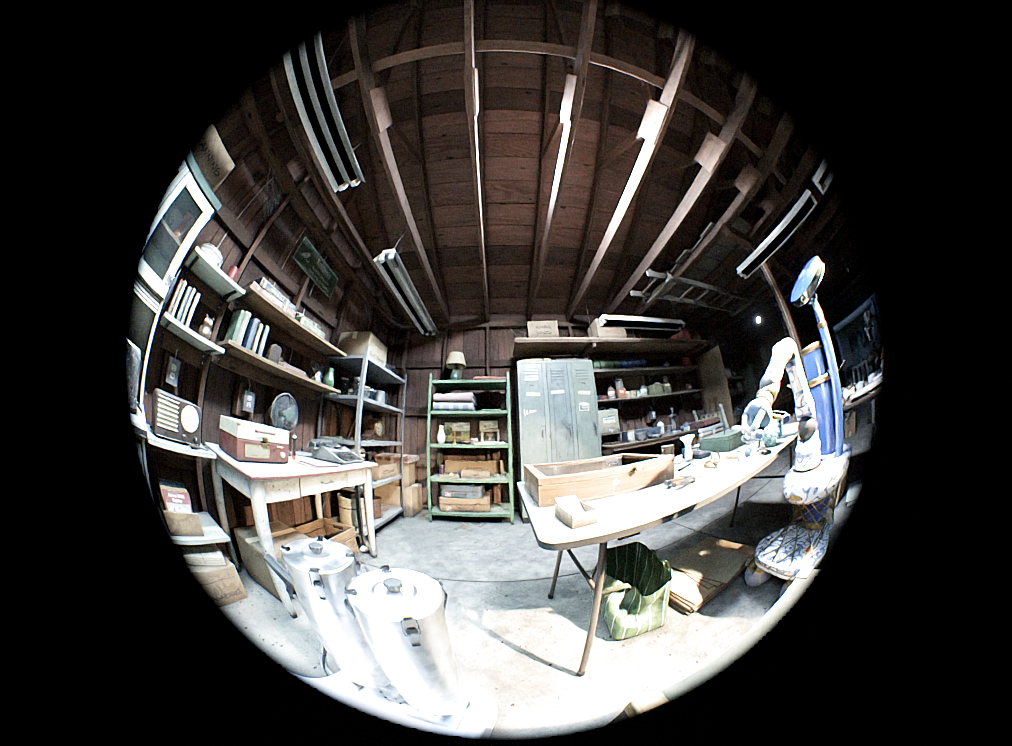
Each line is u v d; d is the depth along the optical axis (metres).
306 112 0.277
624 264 2.599
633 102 1.043
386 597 0.182
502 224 2.349
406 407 2.960
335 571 0.204
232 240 0.560
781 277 1.689
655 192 1.877
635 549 0.822
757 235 1.207
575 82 0.568
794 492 0.232
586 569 1.044
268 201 0.751
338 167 0.665
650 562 0.687
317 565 0.196
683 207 1.339
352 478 1.125
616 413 2.670
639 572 0.722
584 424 2.405
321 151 0.527
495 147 1.642
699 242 1.736
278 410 0.963
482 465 2.533
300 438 1.324
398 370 3.128
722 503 1.277
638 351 3.087
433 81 0.959
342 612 0.161
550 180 1.932
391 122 0.862
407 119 1.272
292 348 1.229
